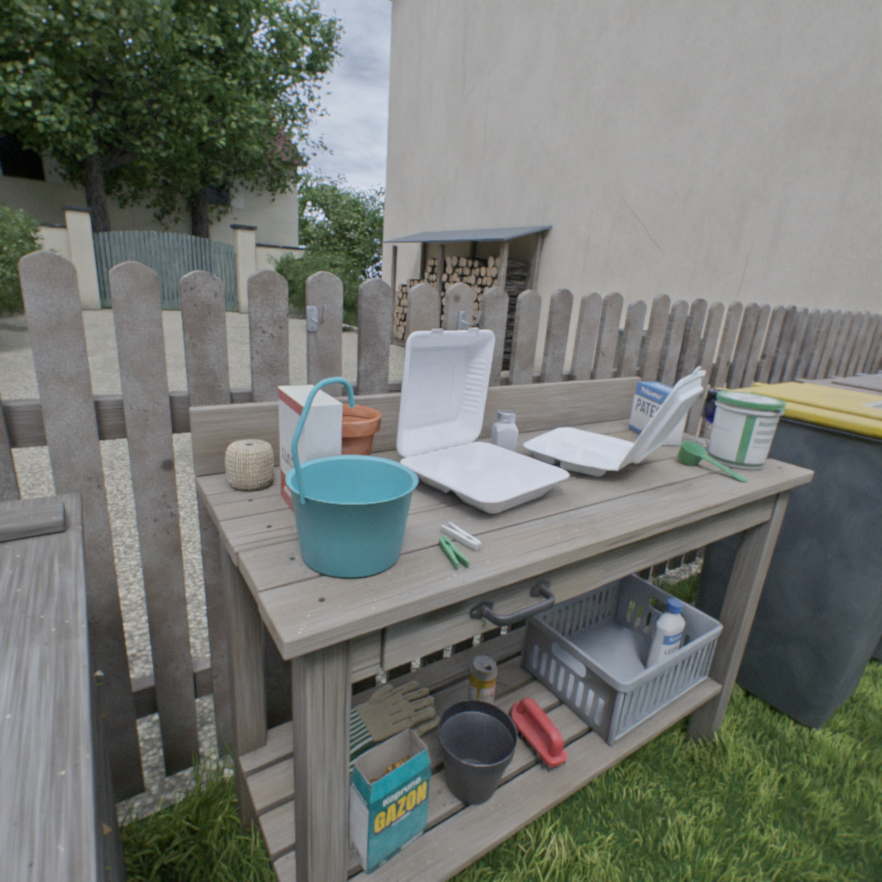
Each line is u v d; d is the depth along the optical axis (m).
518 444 1.213
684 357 1.802
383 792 0.815
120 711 1.057
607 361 1.579
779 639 1.495
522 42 6.660
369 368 1.144
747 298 4.765
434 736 1.118
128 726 1.076
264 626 1.185
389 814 0.838
